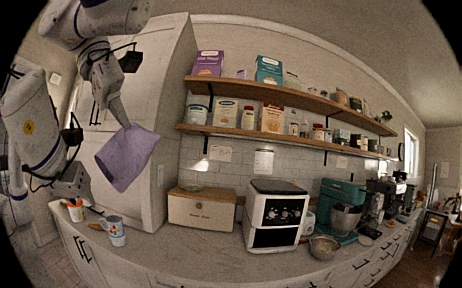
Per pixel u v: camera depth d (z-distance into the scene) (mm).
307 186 1017
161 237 557
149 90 560
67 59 549
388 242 457
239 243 623
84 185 169
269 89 769
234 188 979
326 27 791
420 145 1286
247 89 810
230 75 977
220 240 635
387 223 555
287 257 504
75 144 167
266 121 857
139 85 555
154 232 581
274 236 654
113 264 358
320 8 595
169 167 794
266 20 926
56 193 117
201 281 347
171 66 589
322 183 831
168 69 570
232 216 718
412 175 1291
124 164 241
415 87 675
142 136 287
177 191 743
